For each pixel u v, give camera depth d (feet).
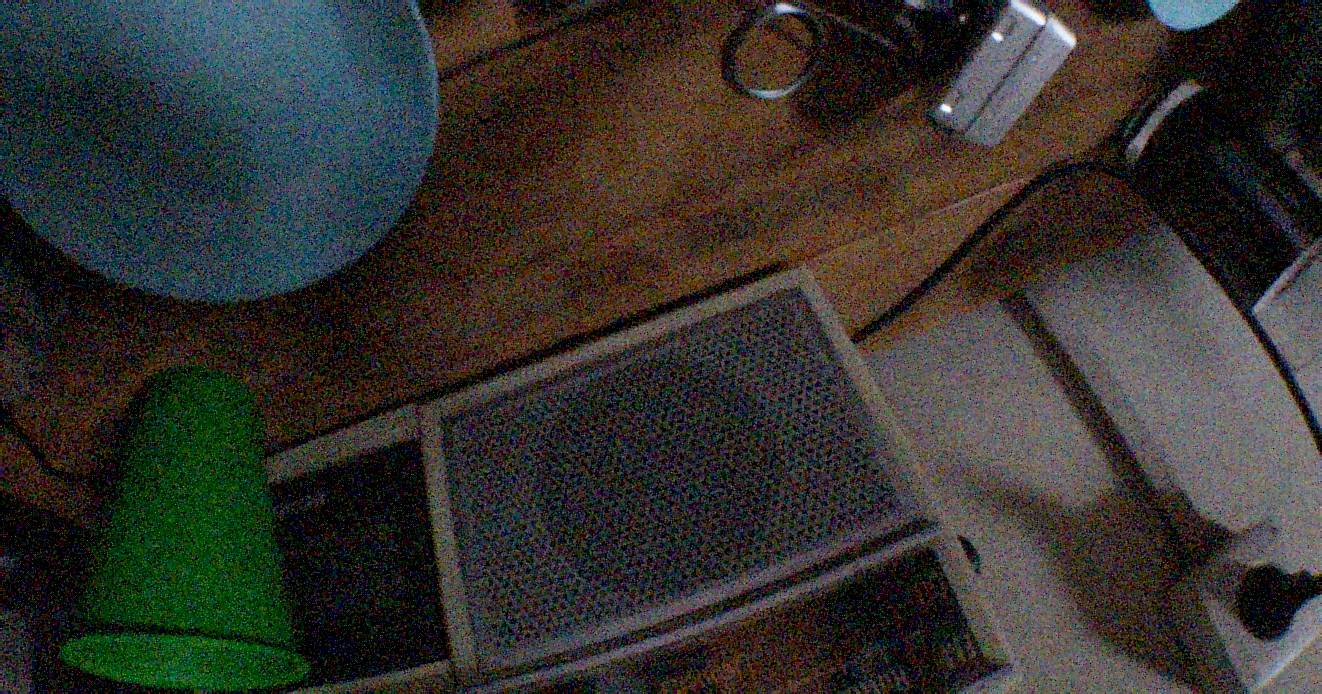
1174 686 0.701
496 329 0.722
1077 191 0.899
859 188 0.727
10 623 0.734
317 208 0.470
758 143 0.621
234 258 0.458
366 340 0.659
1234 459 0.866
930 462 1.028
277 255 0.472
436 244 0.588
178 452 0.493
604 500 0.632
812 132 0.631
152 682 0.463
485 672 0.545
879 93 0.612
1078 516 0.908
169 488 0.460
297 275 0.478
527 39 0.464
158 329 0.525
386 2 0.344
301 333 0.613
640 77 0.516
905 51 0.479
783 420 0.649
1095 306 1.112
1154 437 0.939
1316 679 0.600
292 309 0.582
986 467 0.998
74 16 0.266
